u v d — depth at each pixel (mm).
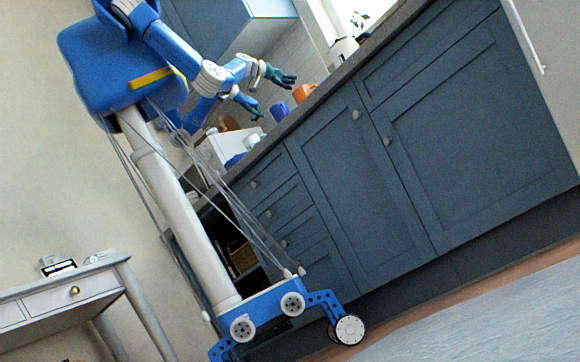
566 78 1797
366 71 2217
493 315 1268
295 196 2668
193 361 3272
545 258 1887
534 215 2131
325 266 2729
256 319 2348
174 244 3316
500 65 1940
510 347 879
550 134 1926
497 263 2288
